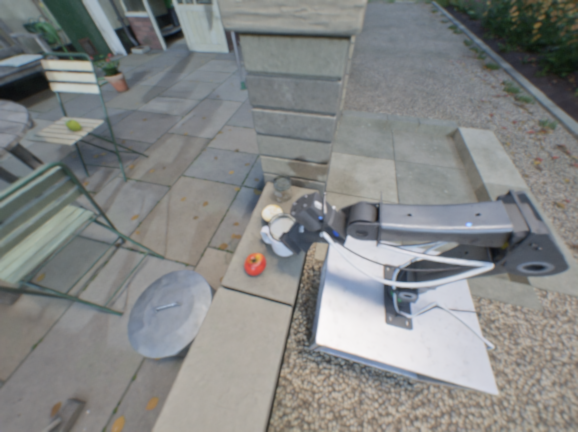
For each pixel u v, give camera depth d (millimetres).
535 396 802
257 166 1859
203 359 531
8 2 2615
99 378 943
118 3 3798
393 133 2139
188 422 460
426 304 605
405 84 2675
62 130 1453
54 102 2809
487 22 4035
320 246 1222
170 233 1430
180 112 2539
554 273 294
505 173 1577
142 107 2649
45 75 2977
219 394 488
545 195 1443
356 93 2539
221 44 3898
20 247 863
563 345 902
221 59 3793
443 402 798
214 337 561
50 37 2930
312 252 1210
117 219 1519
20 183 582
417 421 767
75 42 3531
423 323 574
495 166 1629
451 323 573
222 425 456
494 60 3131
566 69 2459
